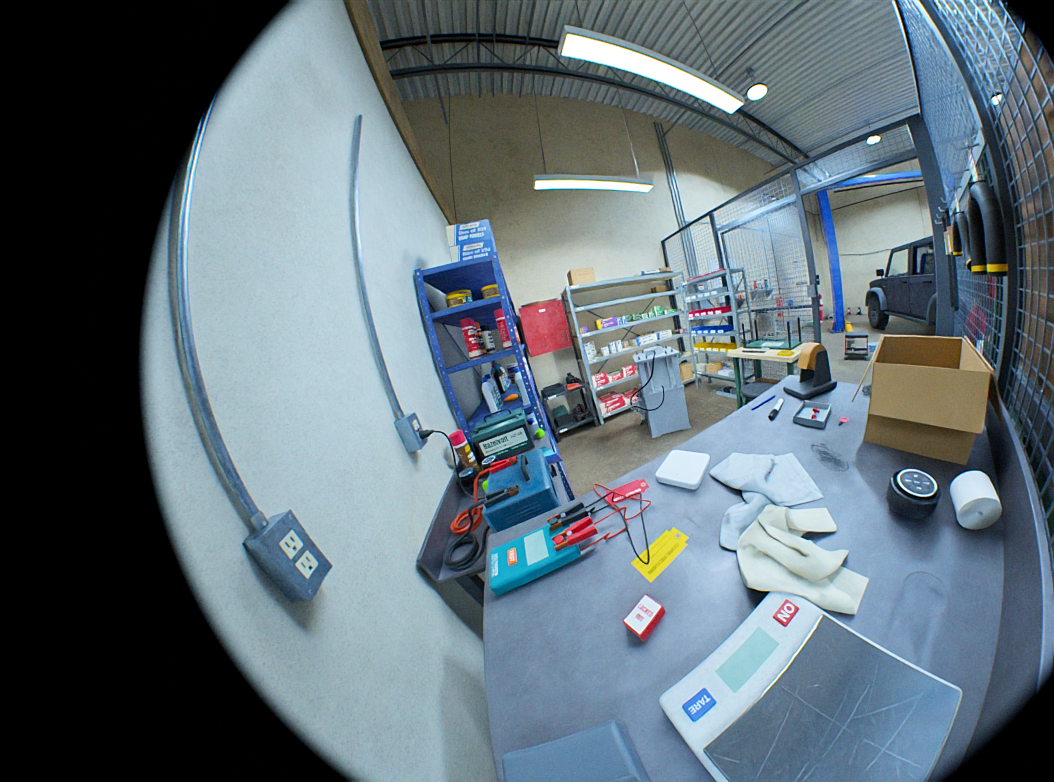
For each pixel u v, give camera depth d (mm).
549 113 2401
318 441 231
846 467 379
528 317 2476
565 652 184
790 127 3571
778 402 695
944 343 381
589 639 201
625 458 2094
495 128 2101
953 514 181
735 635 166
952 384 245
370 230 495
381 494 361
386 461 426
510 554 315
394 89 433
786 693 93
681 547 328
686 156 3694
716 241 2673
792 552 249
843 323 4737
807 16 1074
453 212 2094
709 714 96
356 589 174
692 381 3834
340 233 345
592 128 2761
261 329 132
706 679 128
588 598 261
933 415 268
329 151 230
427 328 905
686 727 87
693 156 3777
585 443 2514
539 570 295
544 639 199
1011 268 200
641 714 113
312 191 214
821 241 6924
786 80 2294
